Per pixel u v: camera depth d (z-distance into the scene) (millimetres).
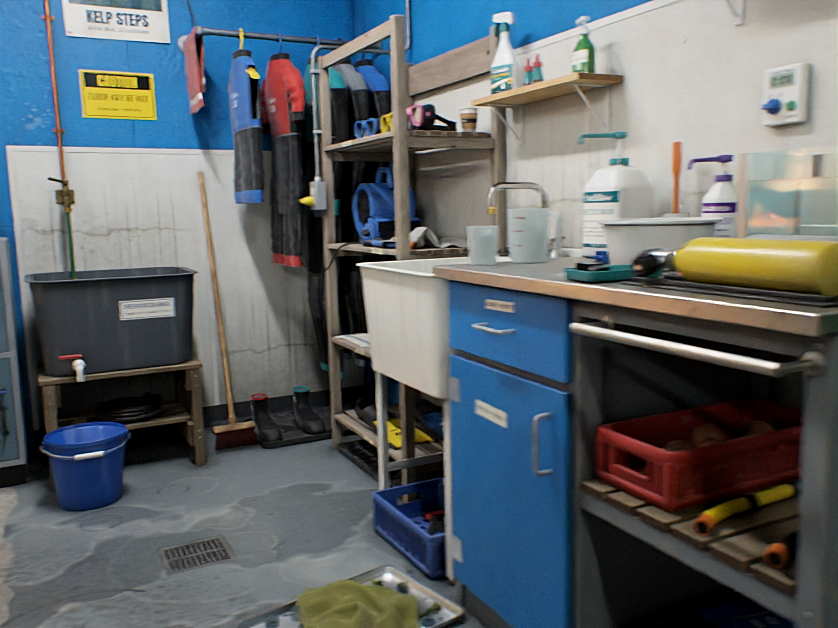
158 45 3422
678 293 1208
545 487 1575
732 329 1138
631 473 1407
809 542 1053
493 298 1695
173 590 2117
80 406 3437
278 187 3477
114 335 2944
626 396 1557
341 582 2028
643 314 1302
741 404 1668
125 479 3002
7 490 2928
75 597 2096
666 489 1331
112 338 2943
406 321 2147
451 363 1897
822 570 1040
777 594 1113
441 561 2143
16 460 2940
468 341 1812
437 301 1977
